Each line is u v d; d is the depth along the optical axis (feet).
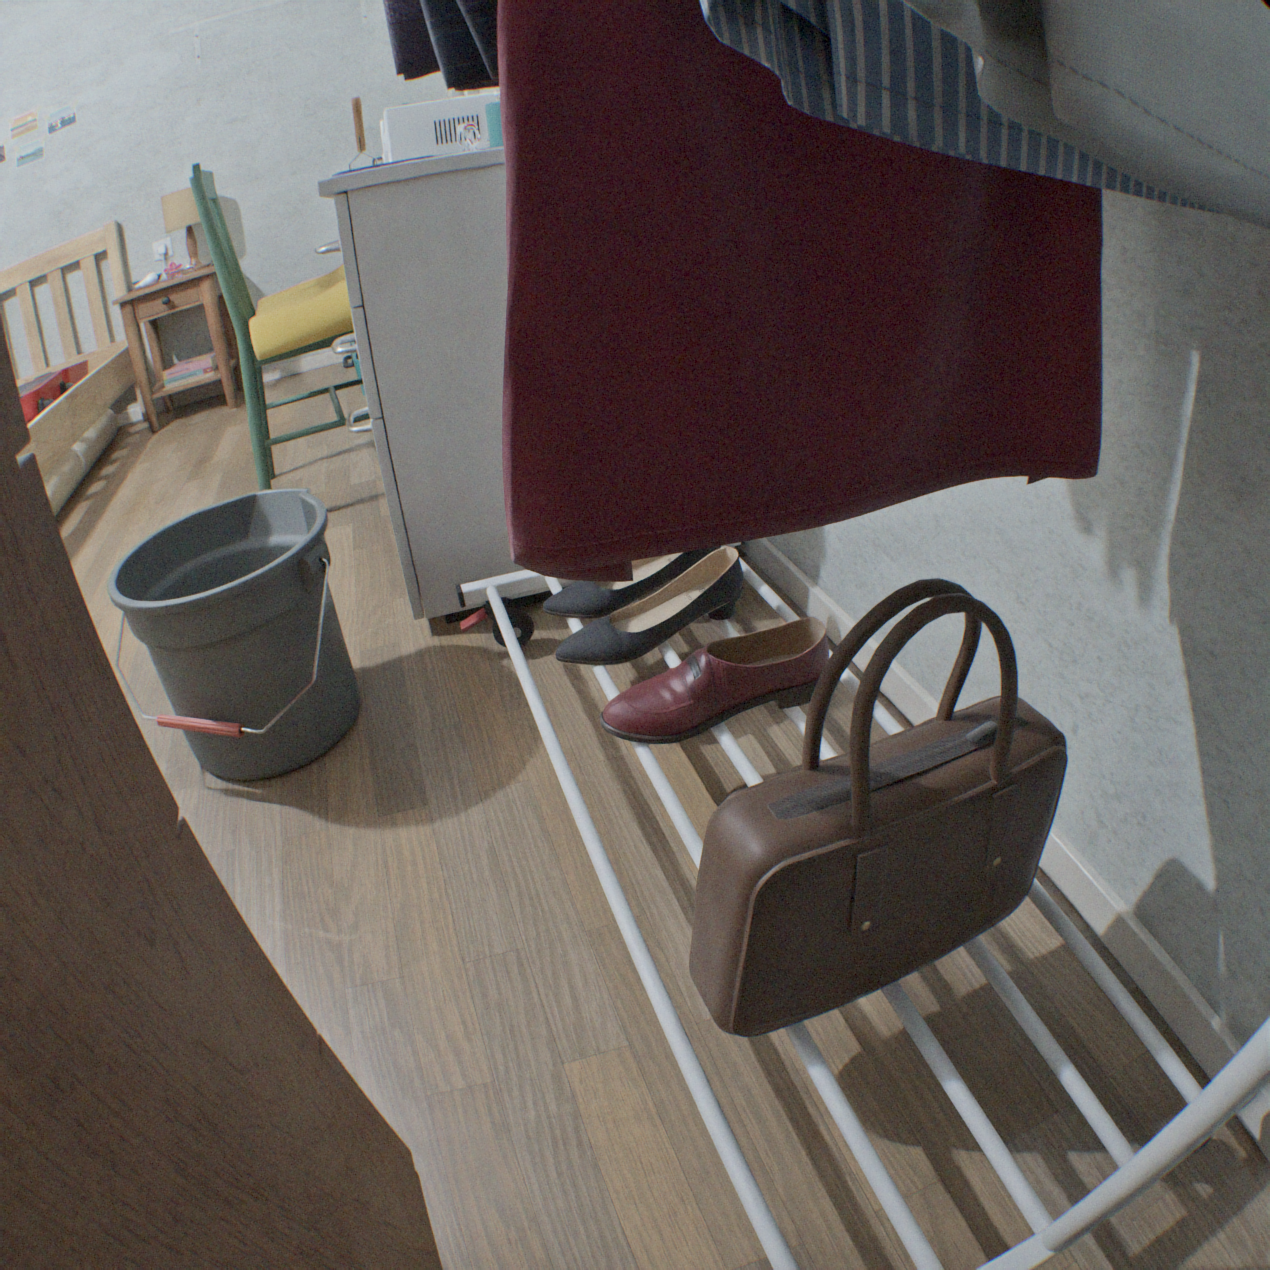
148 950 0.728
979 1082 2.026
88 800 0.695
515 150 1.095
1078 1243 1.479
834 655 1.558
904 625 1.450
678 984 2.497
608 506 1.456
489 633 4.347
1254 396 1.435
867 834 1.594
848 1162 1.889
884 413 1.553
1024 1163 1.756
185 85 7.770
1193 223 1.416
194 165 4.300
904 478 1.687
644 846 3.024
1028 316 1.581
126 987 0.643
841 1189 1.819
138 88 7.513
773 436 1.500
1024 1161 1.762
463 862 3.018
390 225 3.244
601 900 2.823
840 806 1.648
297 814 3.282
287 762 3.451
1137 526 1.980
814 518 1.630
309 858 3.065
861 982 1.808
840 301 1.422
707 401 1.407
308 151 8.952
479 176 3.241
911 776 1.706
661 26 1.040
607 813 3.186
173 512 6.511
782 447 1.520
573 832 3.114
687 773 3.337
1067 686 2.448
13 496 0.634
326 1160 1.021
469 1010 2.459
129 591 3.287
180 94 7.819
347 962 2.633
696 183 1.201
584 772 3.394
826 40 0.684
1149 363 1.754
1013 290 1.555
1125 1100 1.829
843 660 1.541
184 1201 0.550
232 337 9.738
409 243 3.316
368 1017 2.437
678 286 1.274
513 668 4.060
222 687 3.162
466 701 3.865
